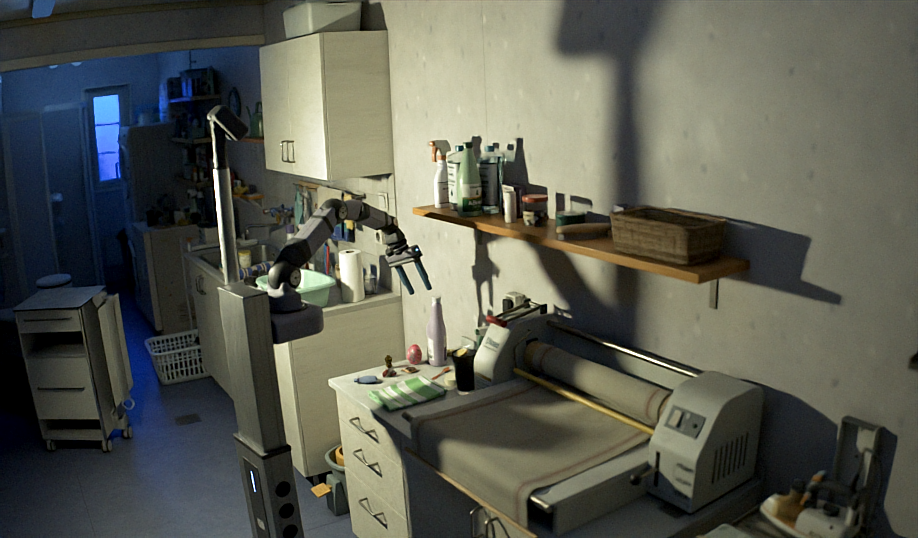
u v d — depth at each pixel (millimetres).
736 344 1979
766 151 1794
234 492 3527
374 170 3365
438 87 3006
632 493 1900
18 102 6665
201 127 5647
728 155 1900
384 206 3514
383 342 3549
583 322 2511
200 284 4549
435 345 2908
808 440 1805
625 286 2317
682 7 1925
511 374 2498
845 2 1507
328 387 3430
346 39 3170
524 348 2509
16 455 3792
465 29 2784
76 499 3374
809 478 1812
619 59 2165
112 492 3470
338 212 2530
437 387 2674
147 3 4083
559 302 2601
